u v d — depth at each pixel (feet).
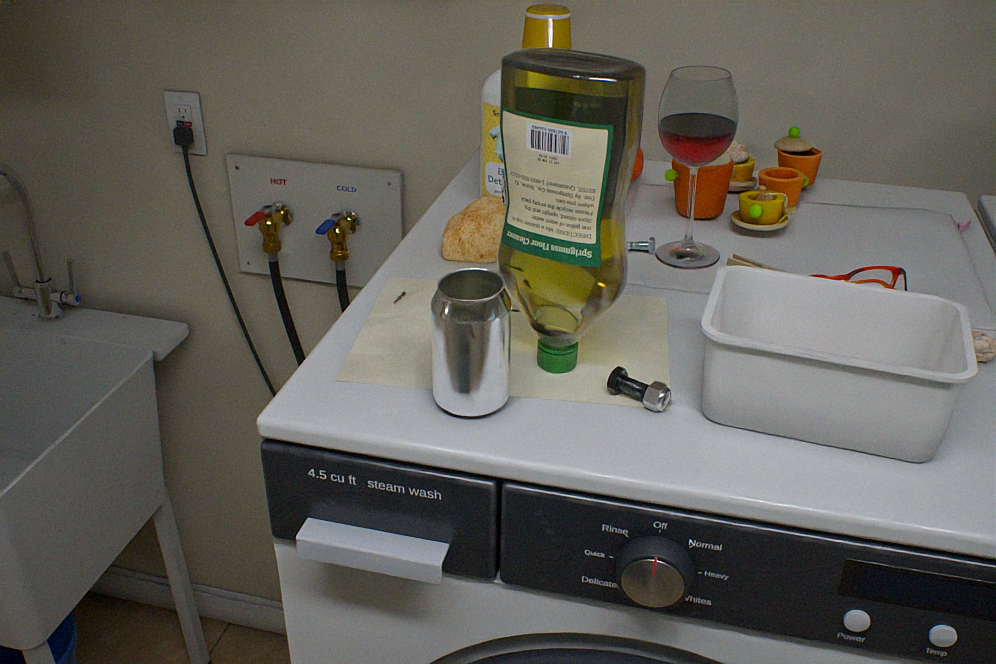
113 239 6.183
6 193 6.214
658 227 3.798
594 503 2.484
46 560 5.213
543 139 2.453
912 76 4.547
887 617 2.432
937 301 2.676
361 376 2.827
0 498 4.736
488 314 2.479
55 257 6.376
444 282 2.596
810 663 2.596
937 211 4.024
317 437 2.610
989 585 2.307
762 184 3.897
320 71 5.271
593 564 2.583
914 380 2.367
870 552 2.347
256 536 7.222
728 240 3.701
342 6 5.061
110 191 6.005
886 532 2.315
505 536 2.611
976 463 2.507
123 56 5.519
